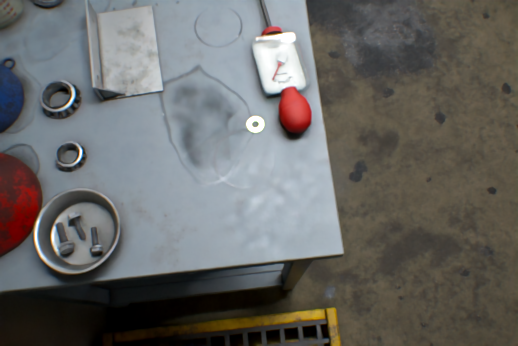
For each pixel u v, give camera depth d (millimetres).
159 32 776
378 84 1741
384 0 1841
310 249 675
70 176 708
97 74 725
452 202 1616
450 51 1777
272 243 678
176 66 758
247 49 766
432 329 1501
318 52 1779
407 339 1493
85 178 707
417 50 1779
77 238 673
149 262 672
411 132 1688
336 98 1726
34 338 1018
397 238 1582
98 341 1399
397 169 1650
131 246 678
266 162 712
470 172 1645
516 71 1753
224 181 704
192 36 773
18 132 728
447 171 1647
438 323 1506
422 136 1683
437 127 1692
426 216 1603
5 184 657
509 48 1780
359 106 1717
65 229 676
